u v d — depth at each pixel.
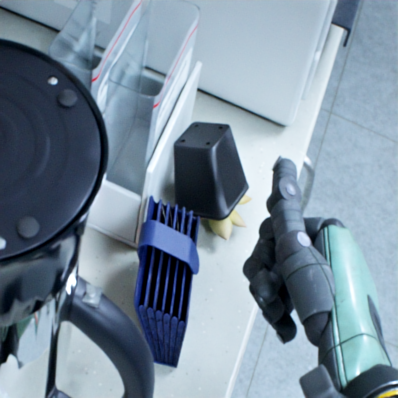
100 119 0.483
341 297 0.603
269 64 0.892
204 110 0.947
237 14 0.866
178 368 0.769
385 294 2.044
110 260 0.820
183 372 0.768
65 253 0.474
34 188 0.451
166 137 0.780
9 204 0.443
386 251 2.117
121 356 0.557
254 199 0.888
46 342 0.518
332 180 2.216
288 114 0.926
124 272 0.815
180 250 0.733
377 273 2.075
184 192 0.833
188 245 0.740
